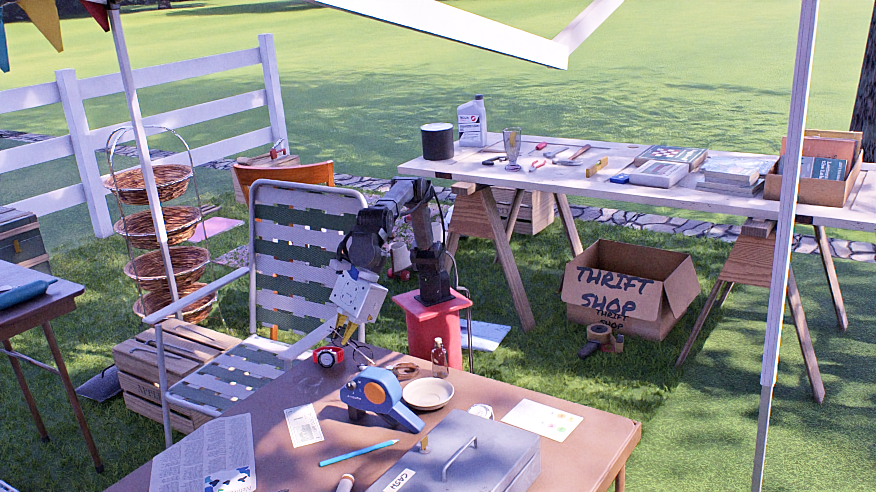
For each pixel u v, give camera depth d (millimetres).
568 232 3926
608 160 3415
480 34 481
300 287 2612
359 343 2015
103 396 3116
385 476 1353
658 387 2951
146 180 3055
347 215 2464
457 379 1812
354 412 1669
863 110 6364
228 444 1625
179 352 2923
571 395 2976
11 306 2327
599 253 3754
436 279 2145
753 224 2665
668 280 3256
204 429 1684
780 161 2854
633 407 2849
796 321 2760
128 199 3309
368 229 1657
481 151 3753
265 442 1624
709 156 3369
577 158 3512
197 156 5811
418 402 1718
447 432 1465
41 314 2344
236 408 1757
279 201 2601
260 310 2725
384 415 1648
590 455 1510
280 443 1617
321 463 1531
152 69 5368
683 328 3413
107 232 5170
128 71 2899
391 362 1909
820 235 3229
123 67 2882
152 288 3468
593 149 3646
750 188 2827
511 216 4108
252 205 2648
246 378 2469
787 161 1653
